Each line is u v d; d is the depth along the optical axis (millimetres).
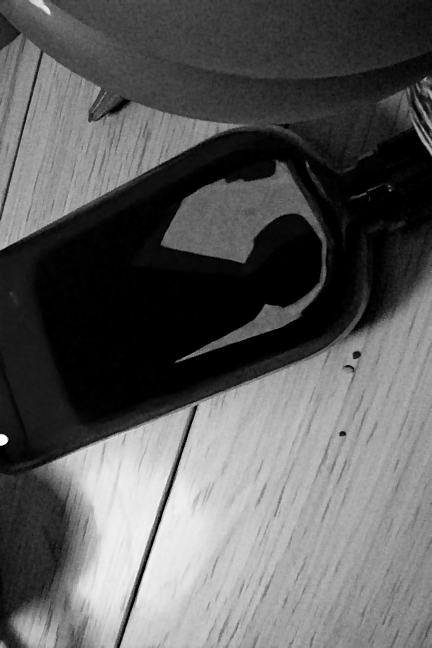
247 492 340
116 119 364
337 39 51
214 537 348
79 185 376
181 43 52
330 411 320
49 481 392
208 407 347
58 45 60
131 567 370
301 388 326
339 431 319
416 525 305
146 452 364
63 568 390
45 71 383
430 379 300
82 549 384
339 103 61
